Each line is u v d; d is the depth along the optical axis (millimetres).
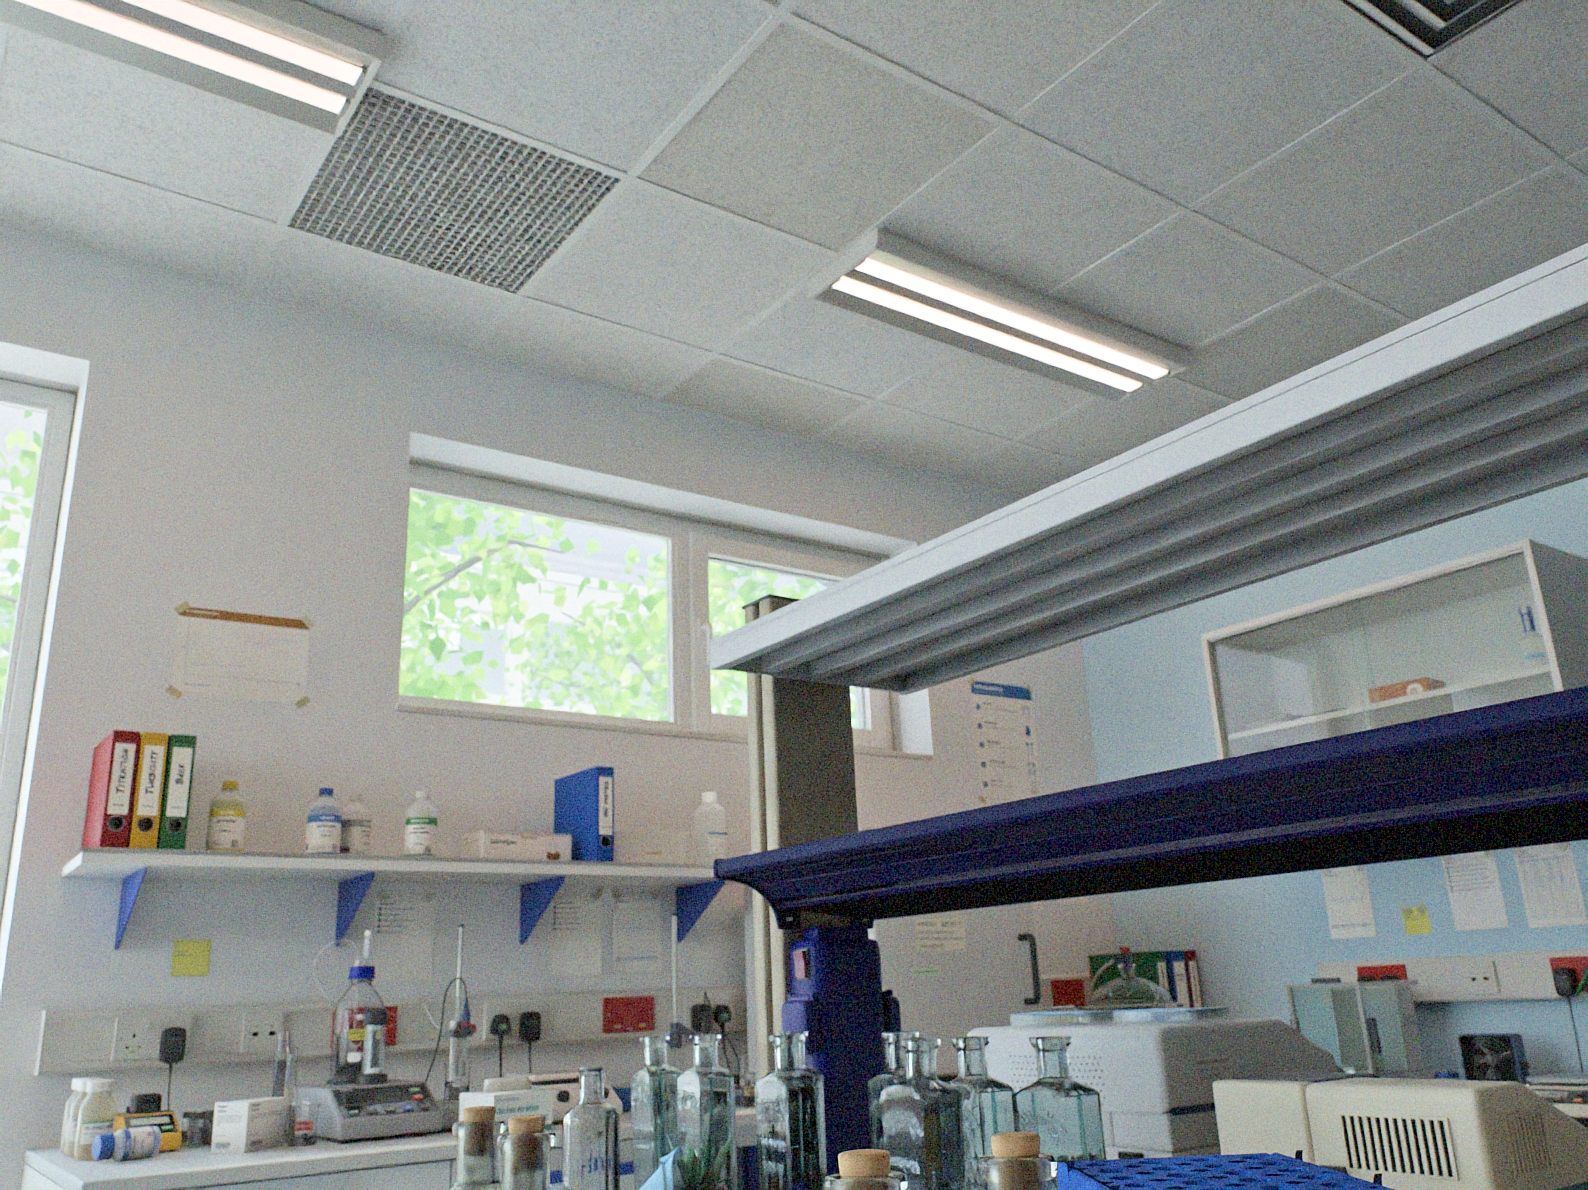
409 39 2439
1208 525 1191
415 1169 2260
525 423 3651
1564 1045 3279
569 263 3197
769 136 2757
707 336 3577
